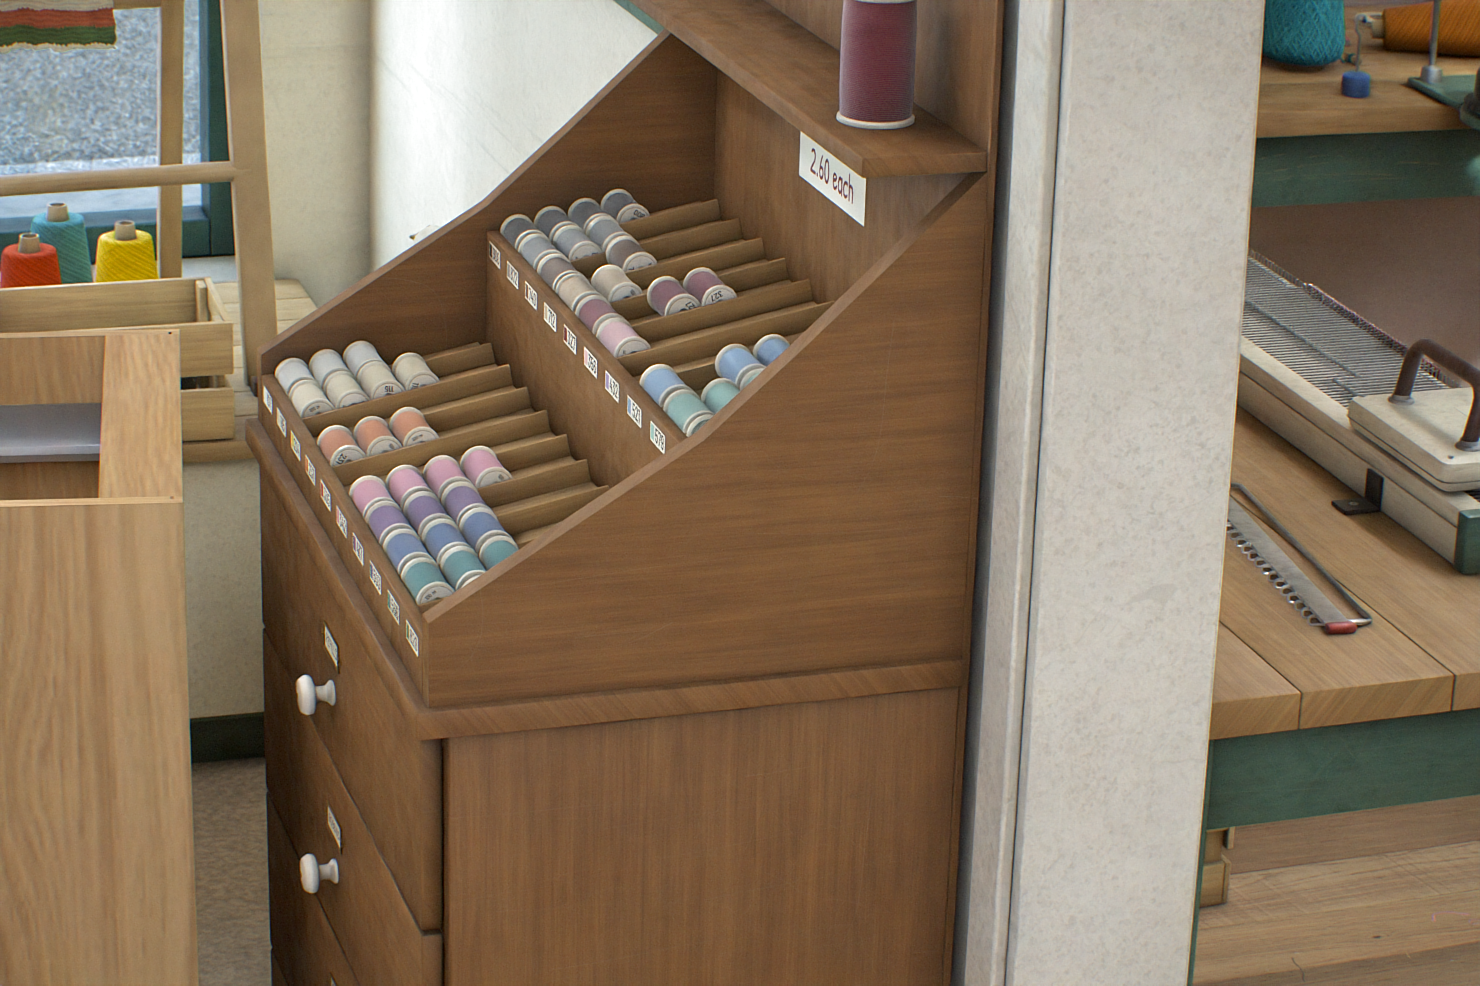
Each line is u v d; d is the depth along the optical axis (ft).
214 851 14.273
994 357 9.326
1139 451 9.090
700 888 9.549
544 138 13.483
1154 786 9.443
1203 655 9.354
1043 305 8.935
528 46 13.607
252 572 14.677
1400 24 16.699
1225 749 10.232
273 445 10.954
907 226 9.692
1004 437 9.179
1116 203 8.837
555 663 9.197
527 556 9.079
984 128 9.103
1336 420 11.712
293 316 16.010
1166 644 9.307
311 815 10.794
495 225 11.136
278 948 11.581
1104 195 8.819
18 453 11.728
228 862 14.185
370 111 16.413
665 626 9.258
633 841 9.439
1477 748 10.514
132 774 10.531
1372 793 10.447
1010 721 9.310
